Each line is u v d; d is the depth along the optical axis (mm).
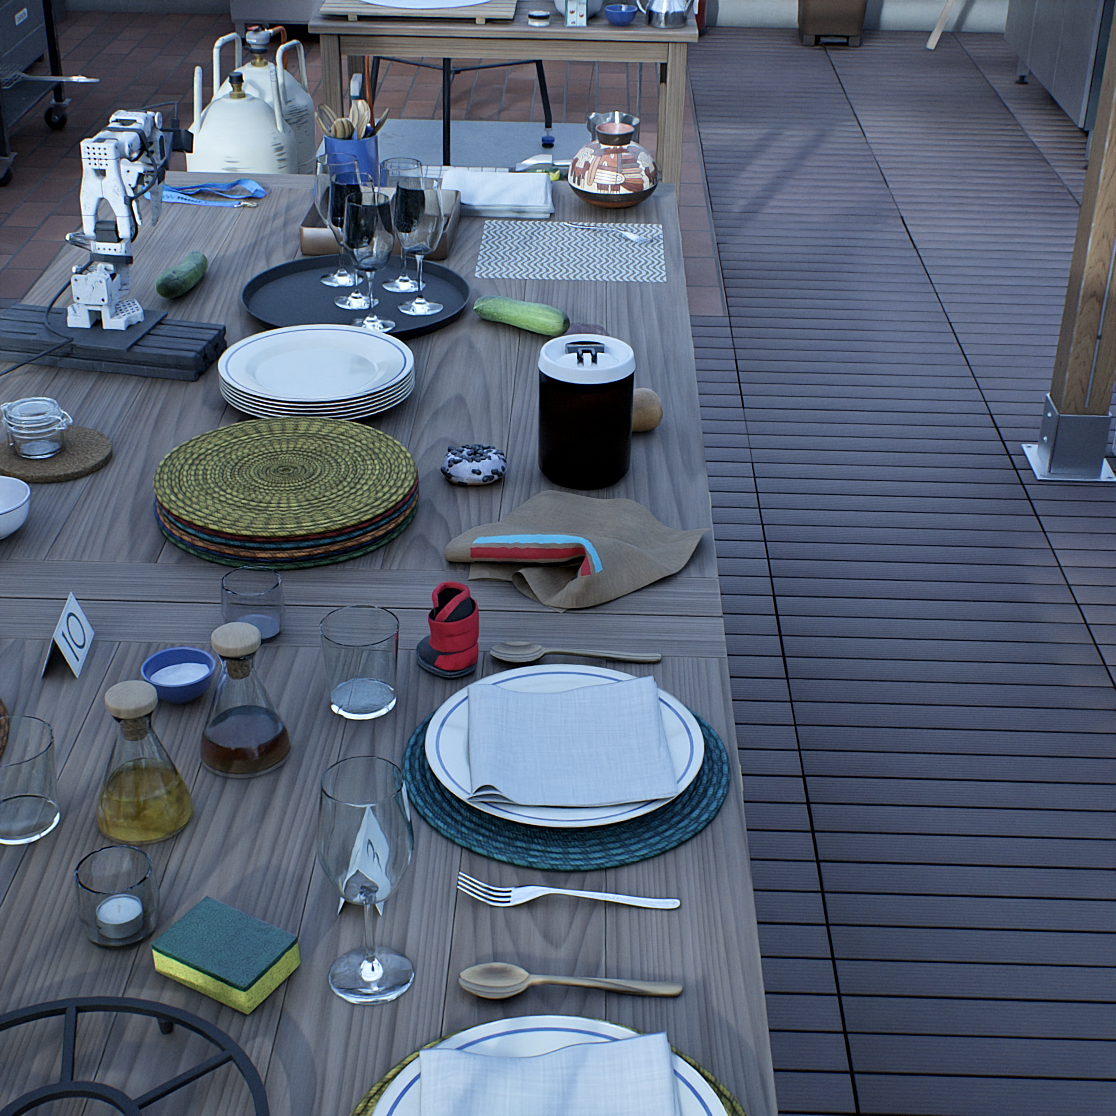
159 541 2108
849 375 4479
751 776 2983
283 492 2114
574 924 1527
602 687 1802
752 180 5896
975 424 4234
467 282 2828
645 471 2296
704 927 1527
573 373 2164
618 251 3030
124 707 1561
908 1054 2428
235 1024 1415
